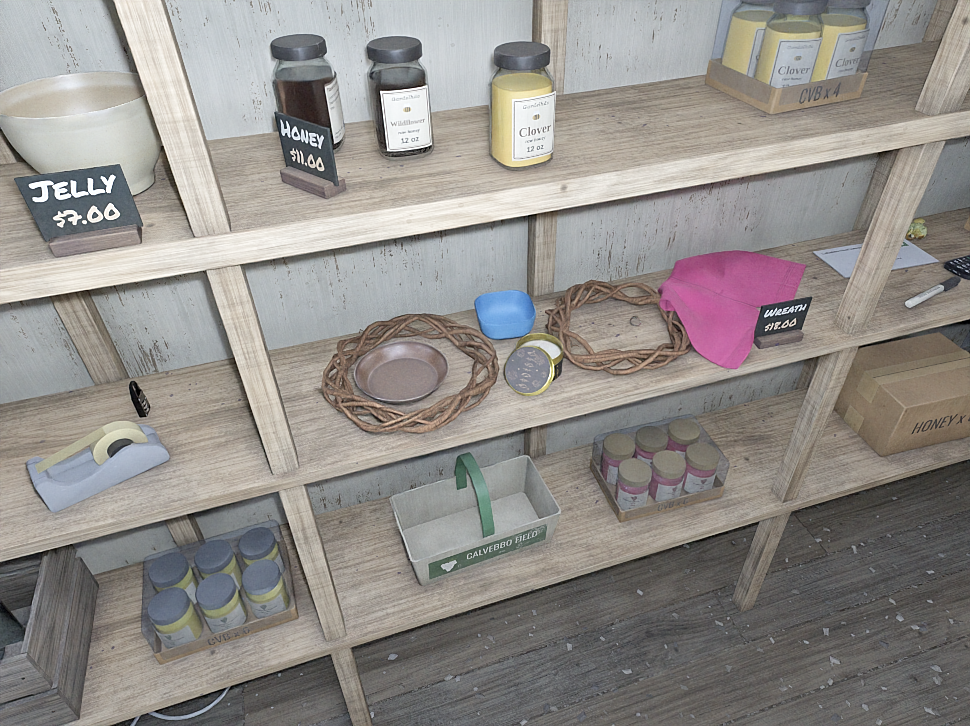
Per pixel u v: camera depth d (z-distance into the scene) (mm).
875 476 1489
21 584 1245
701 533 1383
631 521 1406
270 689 1577
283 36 837
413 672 1599
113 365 1087
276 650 1208
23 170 856
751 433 1595
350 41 949
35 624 1047
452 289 1251
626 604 1722
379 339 1141
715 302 1222
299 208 766
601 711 1524
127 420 1030
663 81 1083
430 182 813
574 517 1417
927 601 1719
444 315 1226
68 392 1082
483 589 1291
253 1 887
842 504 1954
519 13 998
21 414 1045
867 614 1694
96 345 1058
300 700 1556
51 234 687
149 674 1182
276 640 1222
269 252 721
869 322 1182
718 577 1777
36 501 913
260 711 1540
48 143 705
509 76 817
